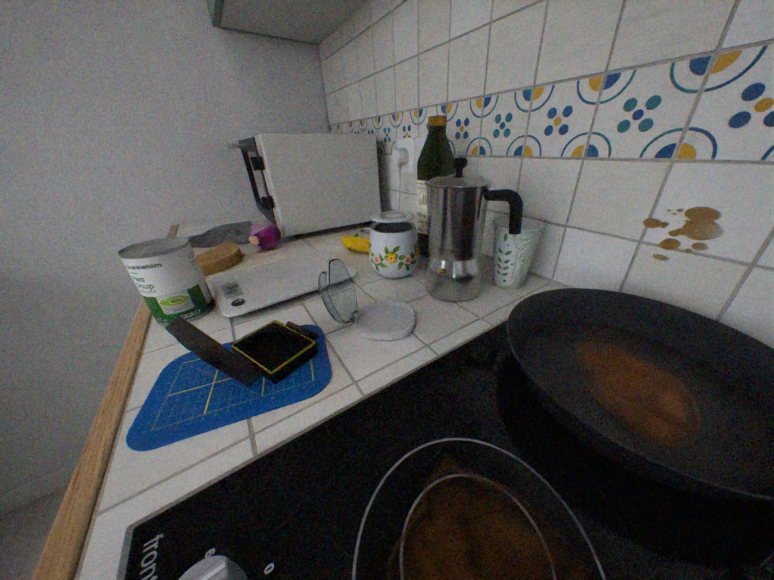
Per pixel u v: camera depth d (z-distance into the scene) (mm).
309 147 653
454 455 210
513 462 205
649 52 303
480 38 460
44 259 779
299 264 529
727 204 288
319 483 195
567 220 430
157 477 206
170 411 255
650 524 170
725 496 166
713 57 270
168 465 214
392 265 470
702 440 212
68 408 936
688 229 317
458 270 401
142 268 342
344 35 799
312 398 268
